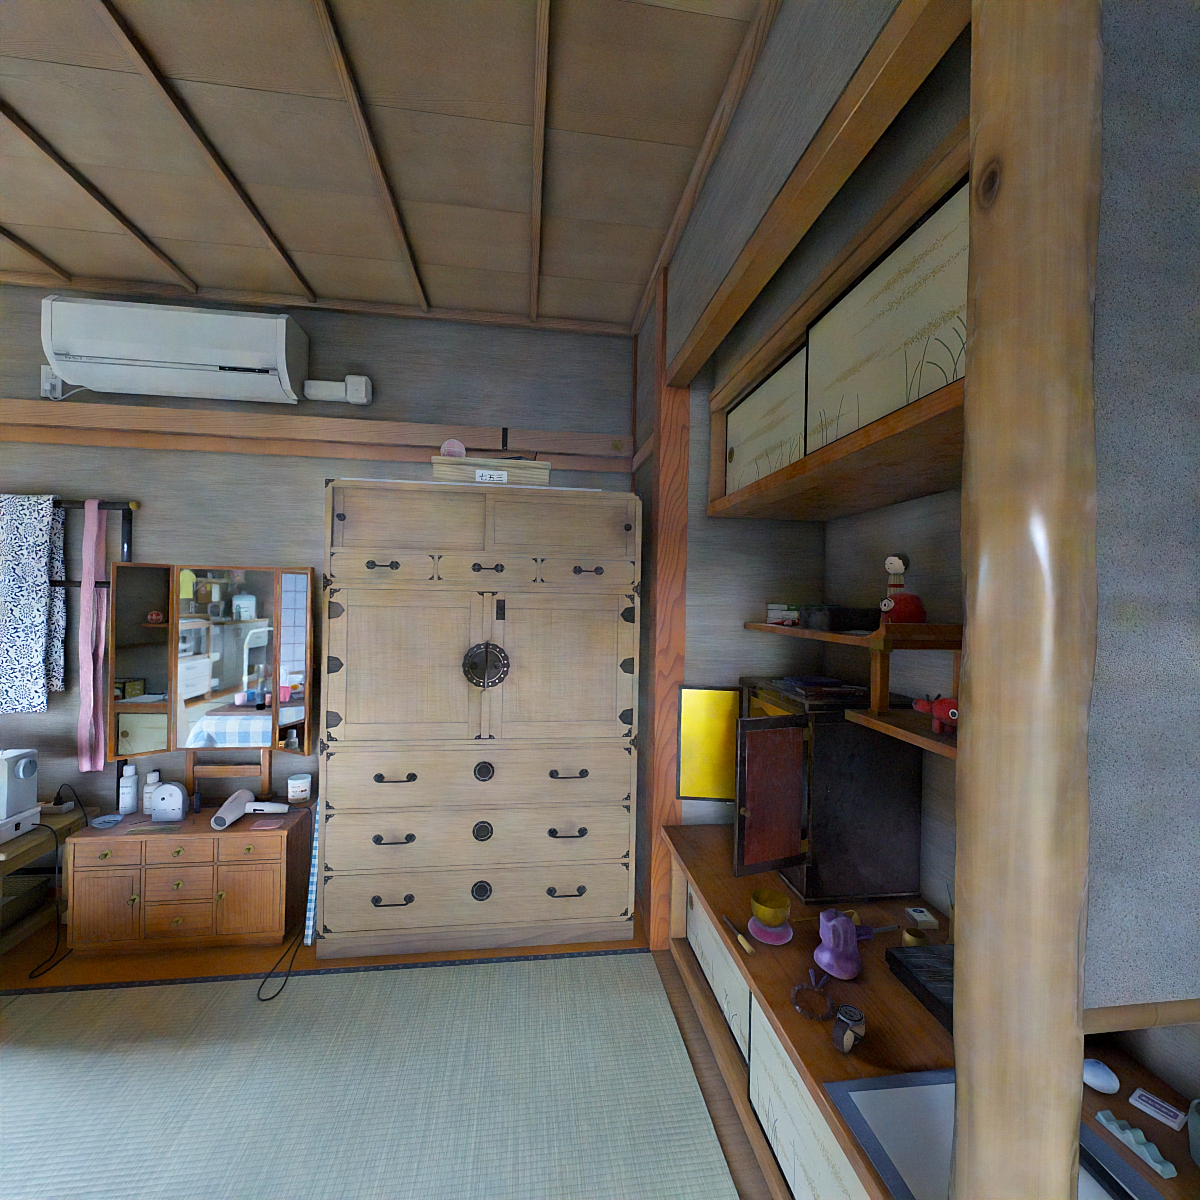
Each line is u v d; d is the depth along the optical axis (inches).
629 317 93.64
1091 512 21.48
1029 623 21.30
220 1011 63.27
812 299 49.80
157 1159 46.73
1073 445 20.97
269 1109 51.44
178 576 82.52
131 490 86.81
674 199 65.77
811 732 58.04
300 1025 61.47
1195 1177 30.62
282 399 87.27
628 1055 58.32
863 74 32.10
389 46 48.08
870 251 41.43
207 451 88.01
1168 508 22.88
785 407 59.14
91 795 86.18
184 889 73.18
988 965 22.03
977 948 22.43
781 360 59.70
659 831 76.71
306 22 46.19
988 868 22.08
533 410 95.13
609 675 77.54
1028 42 21.43
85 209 69.60
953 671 52.41
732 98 50.62
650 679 79.36
